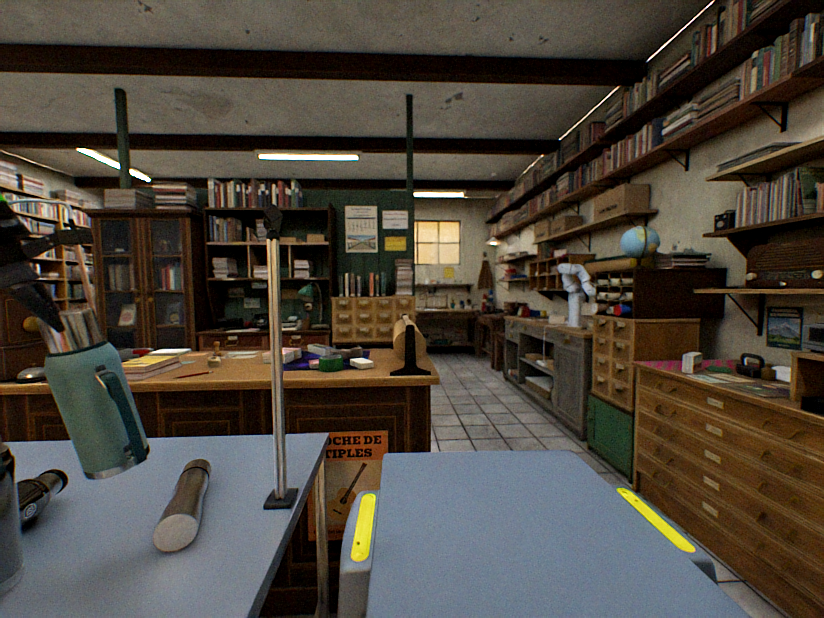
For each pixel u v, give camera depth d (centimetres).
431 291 682.0
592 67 272.8
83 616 49.2
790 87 164.7
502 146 416.1
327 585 112.0
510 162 492.2
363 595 60.9
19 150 438.0
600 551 64.0
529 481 87.6
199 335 280.6
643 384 195.3
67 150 439.1
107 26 235.3
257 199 295.2
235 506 74.1
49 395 119.7
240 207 295.1
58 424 120.6
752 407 136.1
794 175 156.5
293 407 124.4
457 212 675.2
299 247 316.8
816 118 166.3
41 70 258.6
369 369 135.0
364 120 367.8
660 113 257.3
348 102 332.5
